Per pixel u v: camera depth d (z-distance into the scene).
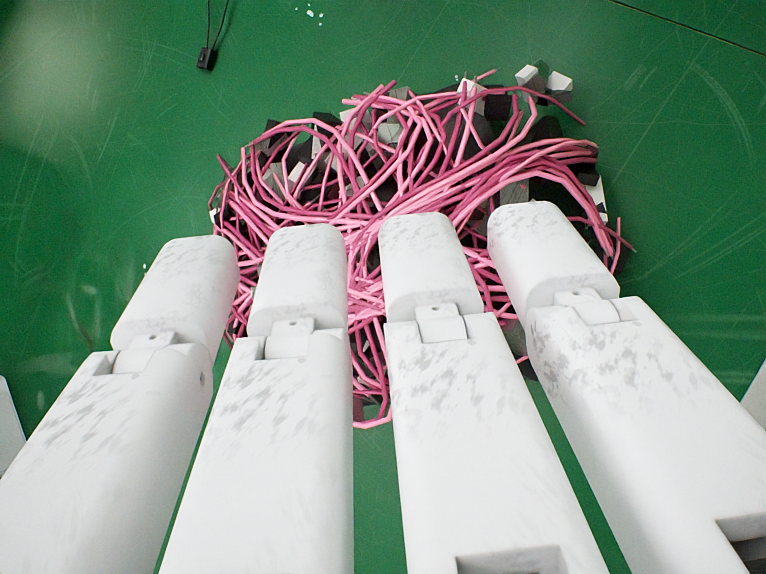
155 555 0.056
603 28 0.258
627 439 0.052
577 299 0.081
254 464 0.053
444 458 0.052
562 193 0.253
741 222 0.238
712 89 0.242
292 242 0.099
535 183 0.247
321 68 0.311
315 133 0.224
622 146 0.255
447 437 0.054
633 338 0.066
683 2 0.246
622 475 0.051
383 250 0.097
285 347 0.075
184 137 0.344
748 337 0.236
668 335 0.066
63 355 0.381
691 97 0.245
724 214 0.240
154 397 0.065
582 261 0.085
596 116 0.259
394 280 0.086
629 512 0.050
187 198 0.343
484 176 0.200
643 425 0.053
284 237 0.101
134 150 0.359
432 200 0.205
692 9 0.245
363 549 0.299
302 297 0.083
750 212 0.236
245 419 0.059
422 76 0.290
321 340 0.072
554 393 0.071
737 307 0.238
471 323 0.073
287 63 0.318
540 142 0.207
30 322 0.394
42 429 0.060
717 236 0.241
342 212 0.218
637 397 0.057
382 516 0.296
